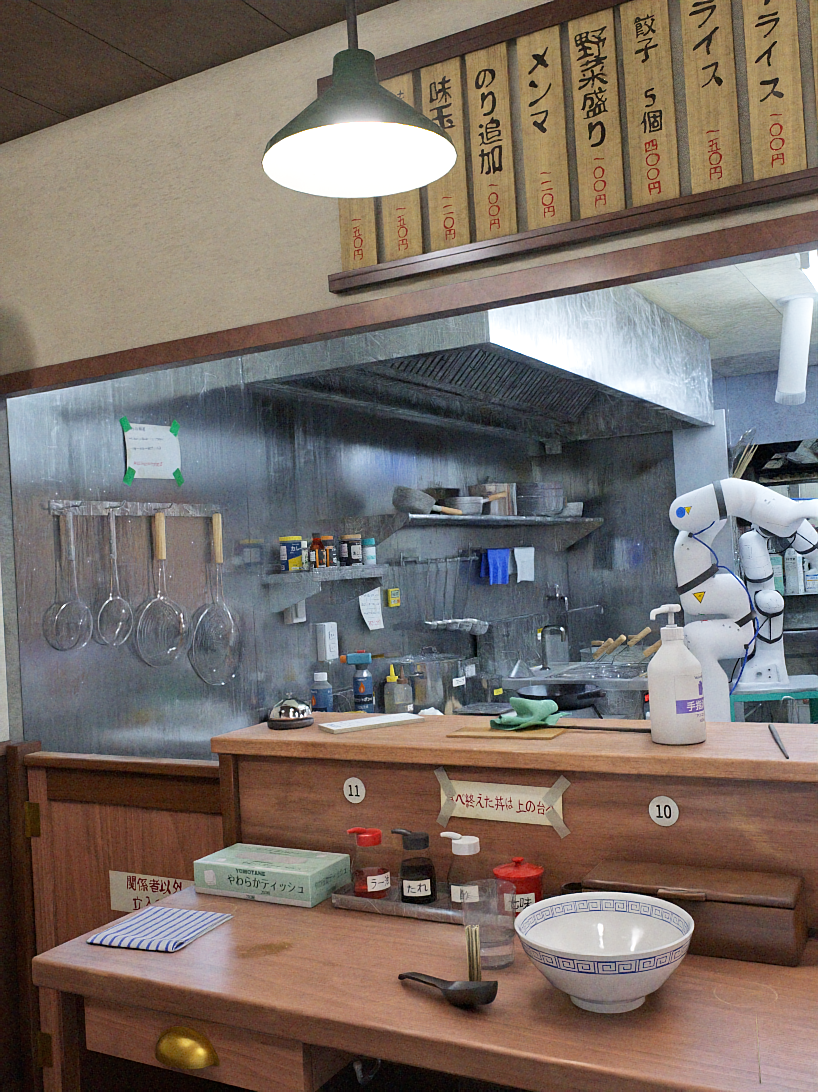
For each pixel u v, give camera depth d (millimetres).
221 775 1804
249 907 1594
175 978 1331
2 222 2380
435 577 4108
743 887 1306
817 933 1341
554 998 1206
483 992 1165
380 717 1874
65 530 2569
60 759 2287
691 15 1597
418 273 1829
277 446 3367
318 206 1957
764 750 1423
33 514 2486
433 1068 1130
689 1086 996
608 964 1102
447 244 1806
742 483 2320
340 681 3606
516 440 5109
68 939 2321
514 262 1764
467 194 1788
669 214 1610
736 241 1580
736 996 1183
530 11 1719
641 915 1270
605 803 1483
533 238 1720
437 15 1831
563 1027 1131
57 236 2294
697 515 2369
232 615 3114
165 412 2912
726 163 1574
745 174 1578
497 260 1780
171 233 2134
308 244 1969
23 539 2455
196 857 2138
